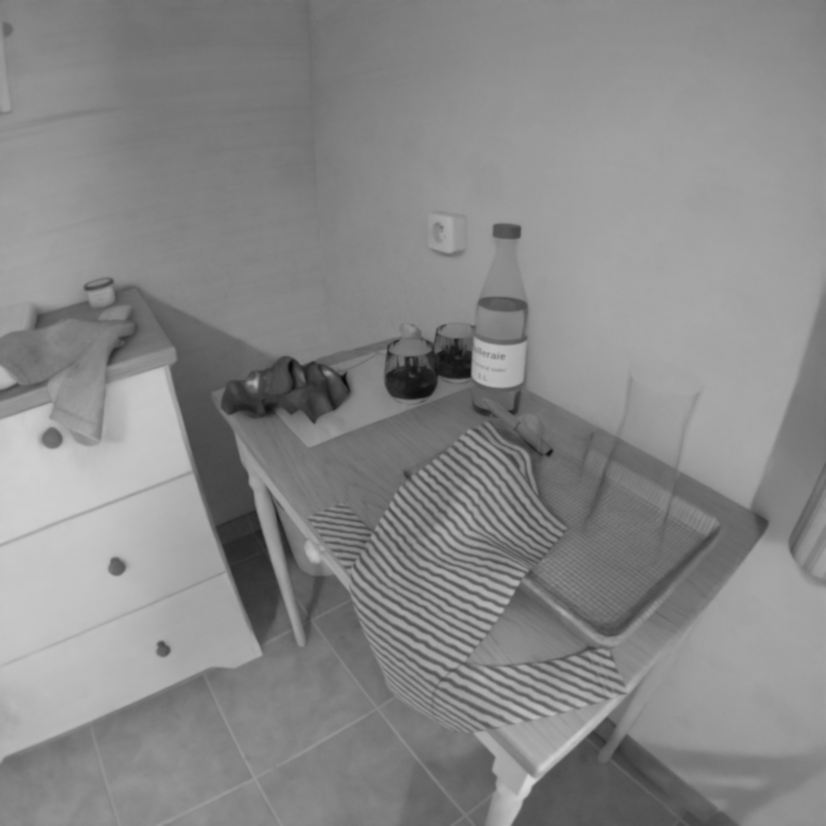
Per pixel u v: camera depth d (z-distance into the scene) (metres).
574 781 0.939
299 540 1.390
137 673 0.974
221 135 1.074
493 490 0.536
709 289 0.571
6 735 0.798
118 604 0.883
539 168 0.715
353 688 1.159
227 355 1.342
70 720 0.898
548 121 0.669
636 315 0.673
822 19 0.340
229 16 0.941
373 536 0.546
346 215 1.213
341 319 1.414
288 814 0.876
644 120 0.554
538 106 0.671
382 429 0.771
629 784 0.919
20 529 0.704
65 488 0.736
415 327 1.044
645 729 0.906
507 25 0.650
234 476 1.515
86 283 0.968
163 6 0.844
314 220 1.329
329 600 1.402
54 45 0.749
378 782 0.951
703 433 0.642
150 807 0.846
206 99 1.011
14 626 0.747
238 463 1.506
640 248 0.631
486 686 0.406
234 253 1.232
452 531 0.523
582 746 1.011
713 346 0.592
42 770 0.863
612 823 0.847
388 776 0.964
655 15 0.478
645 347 0.678
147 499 0.845
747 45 0.414
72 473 0.735
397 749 1.022
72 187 0.916
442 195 0.911
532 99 0.674
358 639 1.289
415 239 1.023
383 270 1.159
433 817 0.884
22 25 0.687
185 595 0.980
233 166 1.128
